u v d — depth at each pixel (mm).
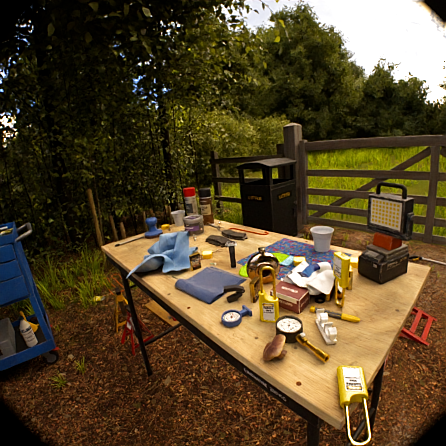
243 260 896
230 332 552
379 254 658
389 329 495
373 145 2536
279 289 625
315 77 14186
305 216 3405
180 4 2828
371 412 838
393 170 2485
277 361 460
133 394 1280
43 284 2302
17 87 2687
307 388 395
